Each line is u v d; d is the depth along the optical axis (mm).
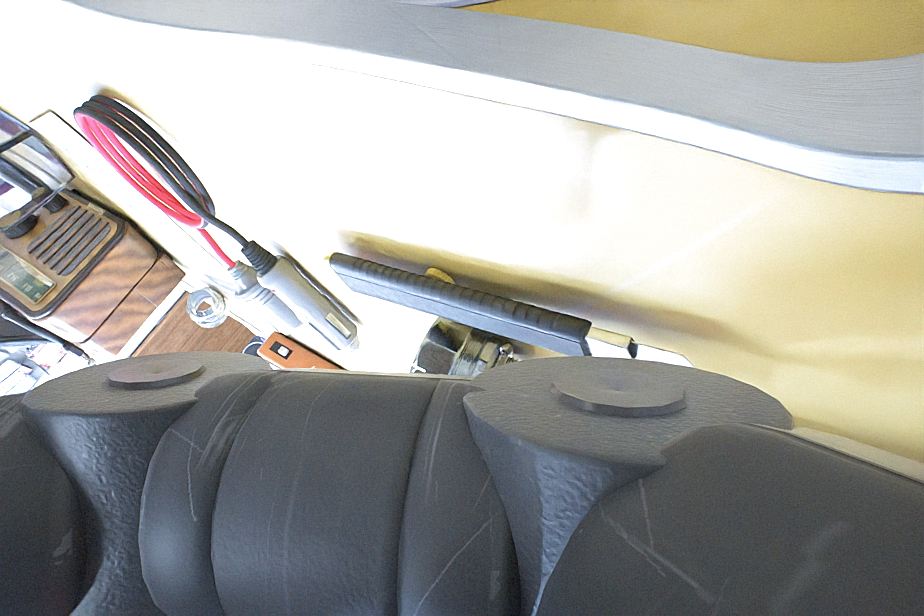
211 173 214
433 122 106
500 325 144
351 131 127
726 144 71
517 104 88
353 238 186
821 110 67
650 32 97
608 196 96
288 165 164
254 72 128
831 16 89
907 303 77
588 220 105
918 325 80
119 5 144
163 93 172
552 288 136
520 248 128
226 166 197
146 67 161
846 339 90
